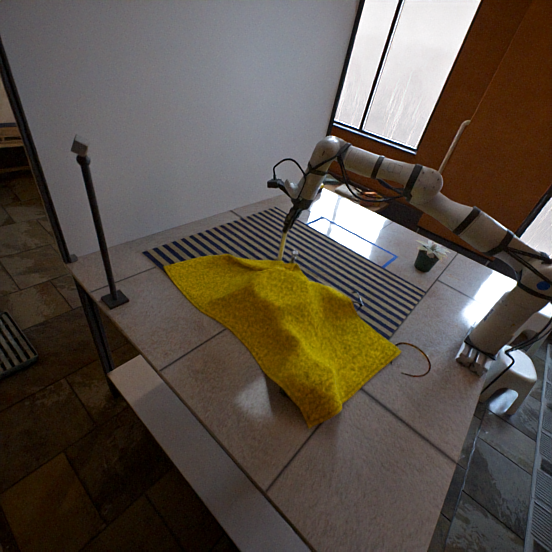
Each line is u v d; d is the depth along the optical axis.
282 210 1.647
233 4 1.021
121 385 1.382
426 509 0.653
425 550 0.597
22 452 1.317
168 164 1.150
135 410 1.308
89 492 1.252
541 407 2.004
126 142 0.995
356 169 0.934
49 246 2.374
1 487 1.216
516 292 0.875
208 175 1.321
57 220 0.943
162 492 1.295
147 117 1.003
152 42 0.902
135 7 0.829
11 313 1.845
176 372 0.798
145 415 1.300
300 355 0.809
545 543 1.400
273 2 1.127
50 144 0.846
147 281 1.041
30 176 3.158
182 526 1.221
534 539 1.405
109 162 0.987
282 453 0.689
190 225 1.366
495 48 2.204
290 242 1.402
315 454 0.700
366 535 0.599
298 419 0.758
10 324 1.742
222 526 1.060
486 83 2.308
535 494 1.563
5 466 1.269
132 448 1.402
